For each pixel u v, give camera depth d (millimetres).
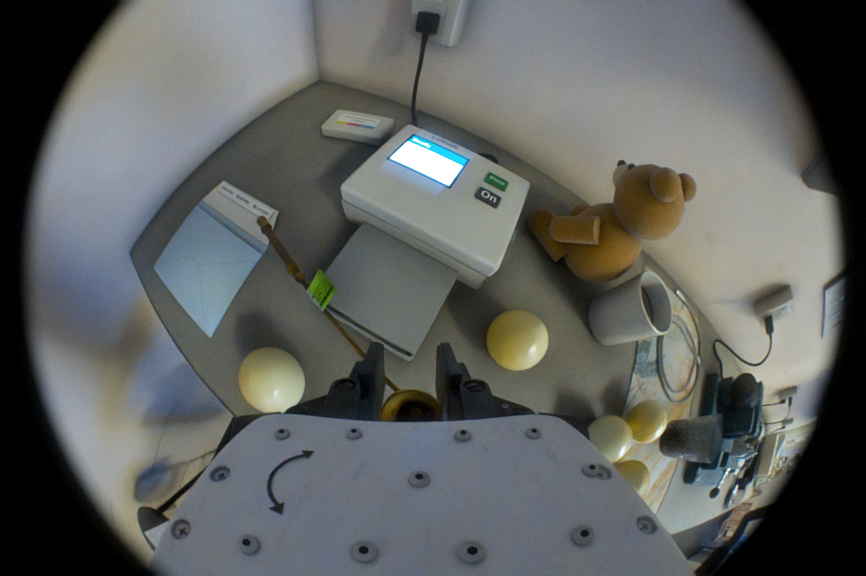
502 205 248
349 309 220
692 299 356
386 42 300
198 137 252
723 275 260
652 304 237
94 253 118
